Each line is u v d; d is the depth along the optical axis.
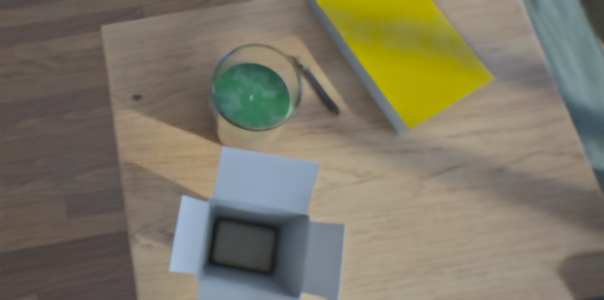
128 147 0.435
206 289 0.309
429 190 0.423
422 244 0.410
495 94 0.446
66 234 1.058
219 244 0.382
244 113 0.387
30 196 1.080
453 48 0.435
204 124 0.440
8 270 1.038
